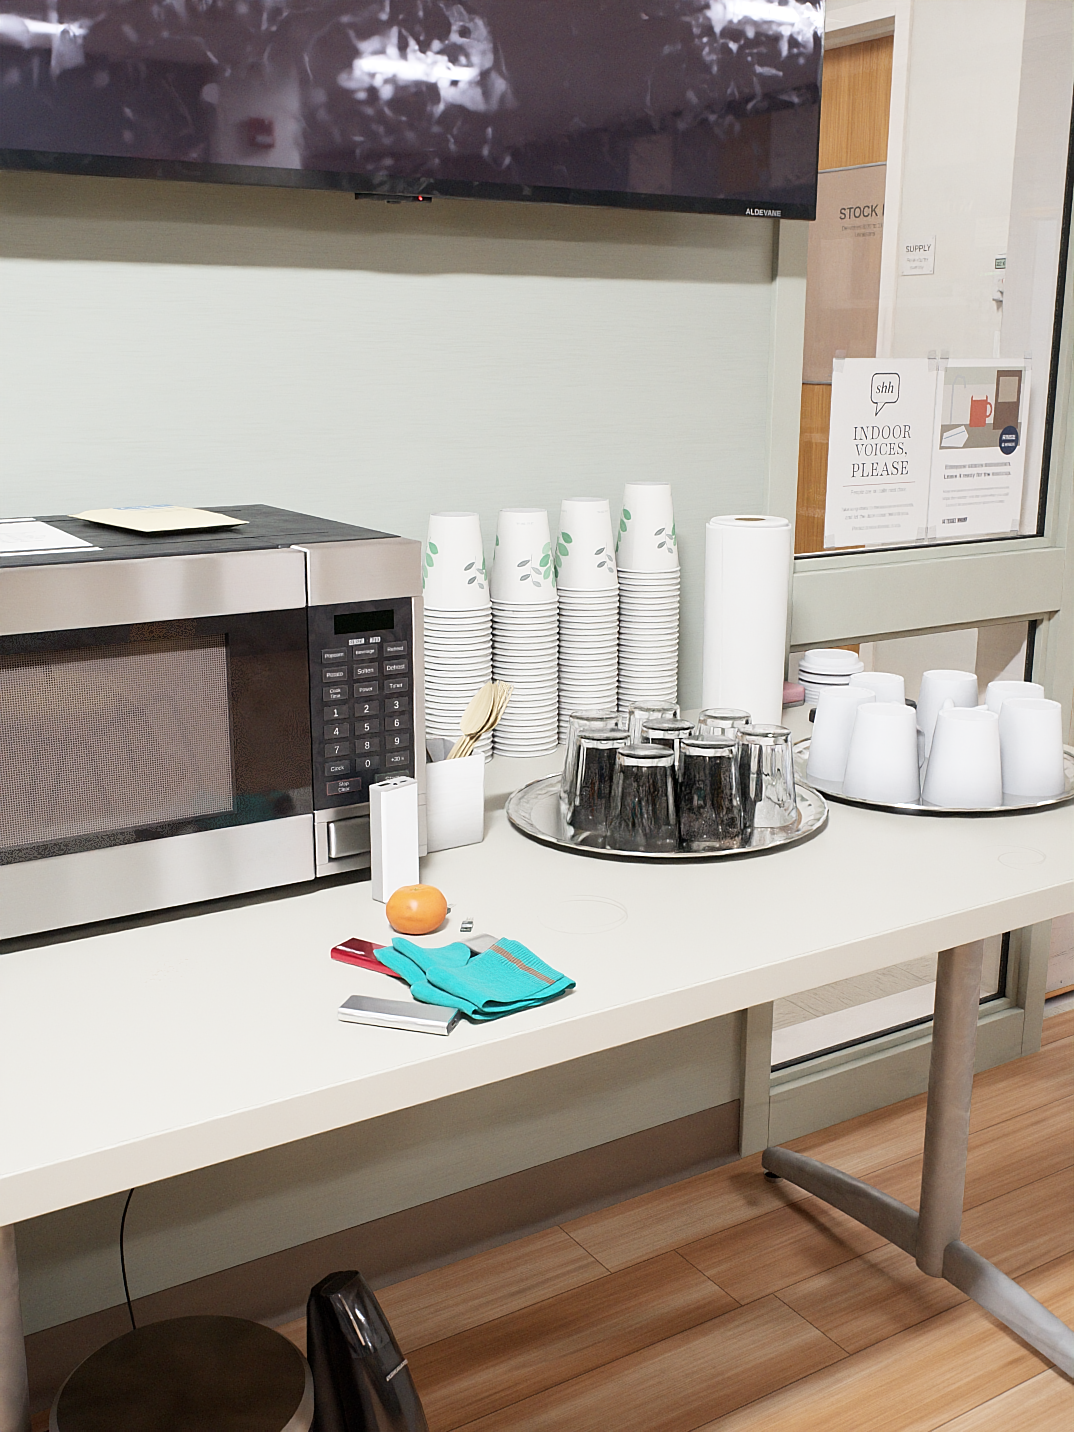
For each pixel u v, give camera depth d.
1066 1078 2.645
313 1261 1.989
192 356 1.659
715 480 2.087
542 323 1.888
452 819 1.518
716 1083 2.332
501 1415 1.806
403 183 1.644
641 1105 2.256
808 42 1.896
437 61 1.636
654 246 1.954
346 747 1.381
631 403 1.985
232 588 1.285
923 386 2.298
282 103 1.554
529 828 1.554
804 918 1.345
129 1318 1.858
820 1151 2.401
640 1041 2.228
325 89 1.575
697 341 2.022
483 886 1.421
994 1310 1.939
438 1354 1.915
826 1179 2.192
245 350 1.690
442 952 1.244
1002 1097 2.577
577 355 1.925
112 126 1.469
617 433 1.983
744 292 2.048
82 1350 1.833
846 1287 2.054
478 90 1.669
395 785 1.363
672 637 1.949
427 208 1.773
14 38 1.406
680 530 2.073
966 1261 1.975
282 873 1.367
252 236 1.667
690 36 1.801
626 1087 2.232
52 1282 1.797
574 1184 2.210
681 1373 1.881
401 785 1.362
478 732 1.529
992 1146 2.418
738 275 2.036
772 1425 1.791
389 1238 2.048
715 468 2.083
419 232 1.774
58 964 1.239
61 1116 0.995
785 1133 2.423
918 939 1.340
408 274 1.777
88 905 1.276
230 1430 1.282
